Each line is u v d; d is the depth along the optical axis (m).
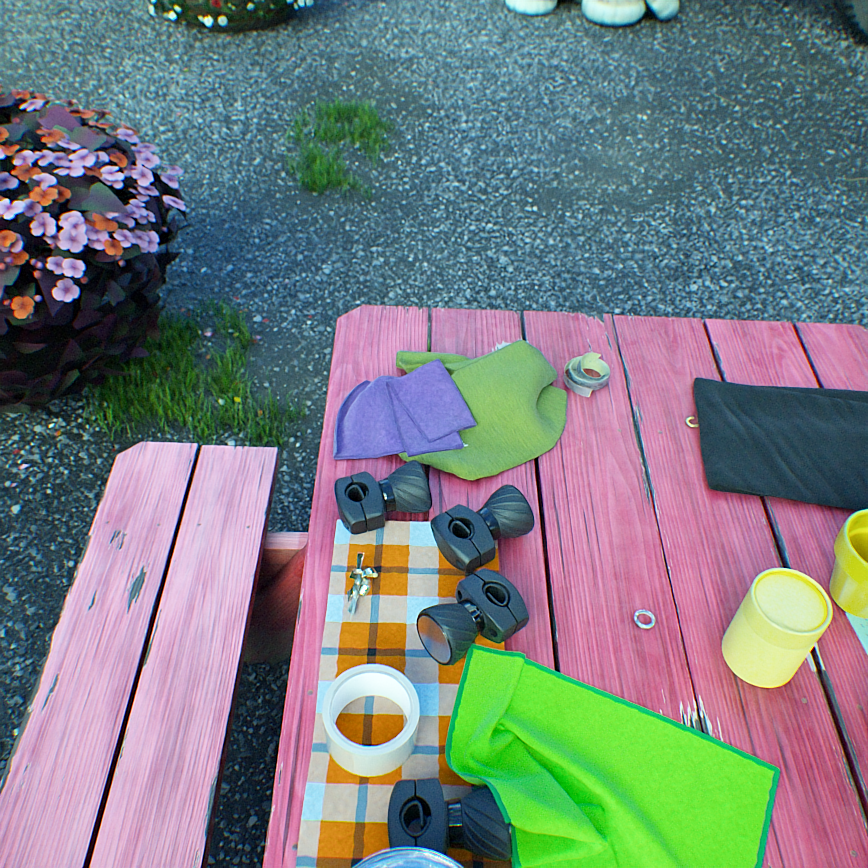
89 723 1.202
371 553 1.013
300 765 0.839
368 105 3.325
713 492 1.106
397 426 1.144
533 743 0.845
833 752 0.871
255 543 1.427
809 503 1.101
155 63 3.551
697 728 0.883
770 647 0.867
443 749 0.851
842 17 3.939
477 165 3.079
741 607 0.899
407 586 0.983
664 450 1.155
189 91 3.375
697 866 0.788
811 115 3.473
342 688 0.848
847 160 3.222
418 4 4.121
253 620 1.564
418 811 0.785
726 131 3.336
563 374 1.246
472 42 3.826
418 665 0.915
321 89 3.449
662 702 0.901
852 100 3.587
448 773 0.834
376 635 0.938
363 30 3.880
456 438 1.133
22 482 1.980
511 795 0.762
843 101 3.576
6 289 1.699
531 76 3.608
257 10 3.685
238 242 2.684
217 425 2.132
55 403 2.161
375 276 2.590
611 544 1.042
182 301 2.467
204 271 2.571
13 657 1.675
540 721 0.879
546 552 1.037
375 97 3.416
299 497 1.978
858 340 1.337
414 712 0.827
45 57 3.547
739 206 2.960
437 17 4.002
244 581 1.375
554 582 1.000
